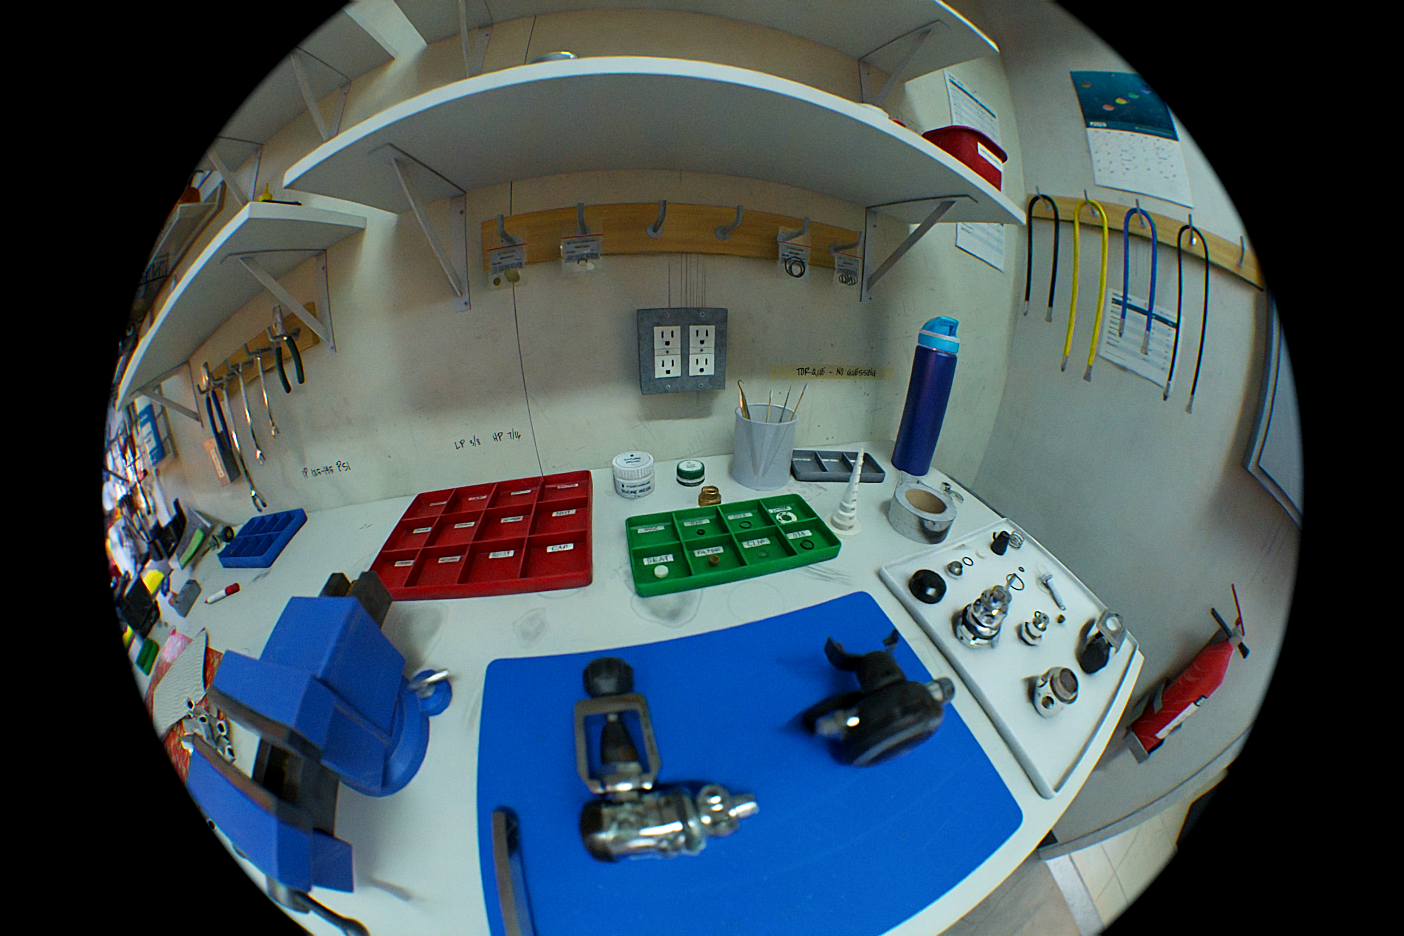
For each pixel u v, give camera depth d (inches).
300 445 12.83
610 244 13.98
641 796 5.35
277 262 5.35
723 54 8.78
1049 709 5.74
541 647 10.02
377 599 7.25
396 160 4.81
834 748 7.17
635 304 16.58
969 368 24.69
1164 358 8.18
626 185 12.97
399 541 13.54
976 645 9.04
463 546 13.08
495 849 3.78
